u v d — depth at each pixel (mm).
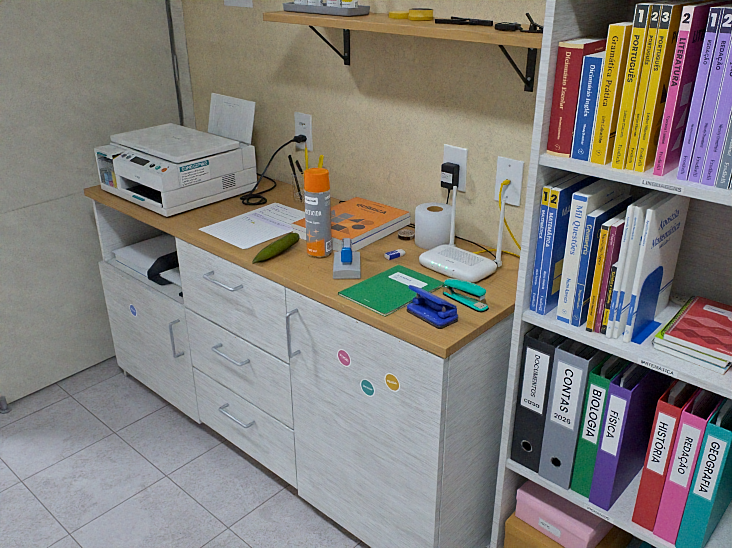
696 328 1306
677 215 1336
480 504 1758
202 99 2537
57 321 2510
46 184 2335
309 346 1701
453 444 1539
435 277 1674
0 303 2331
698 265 1472
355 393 1635
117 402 2475
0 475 2136
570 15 1233
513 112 1677
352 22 1670
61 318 2519
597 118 1223
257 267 1740
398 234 1891
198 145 2117
